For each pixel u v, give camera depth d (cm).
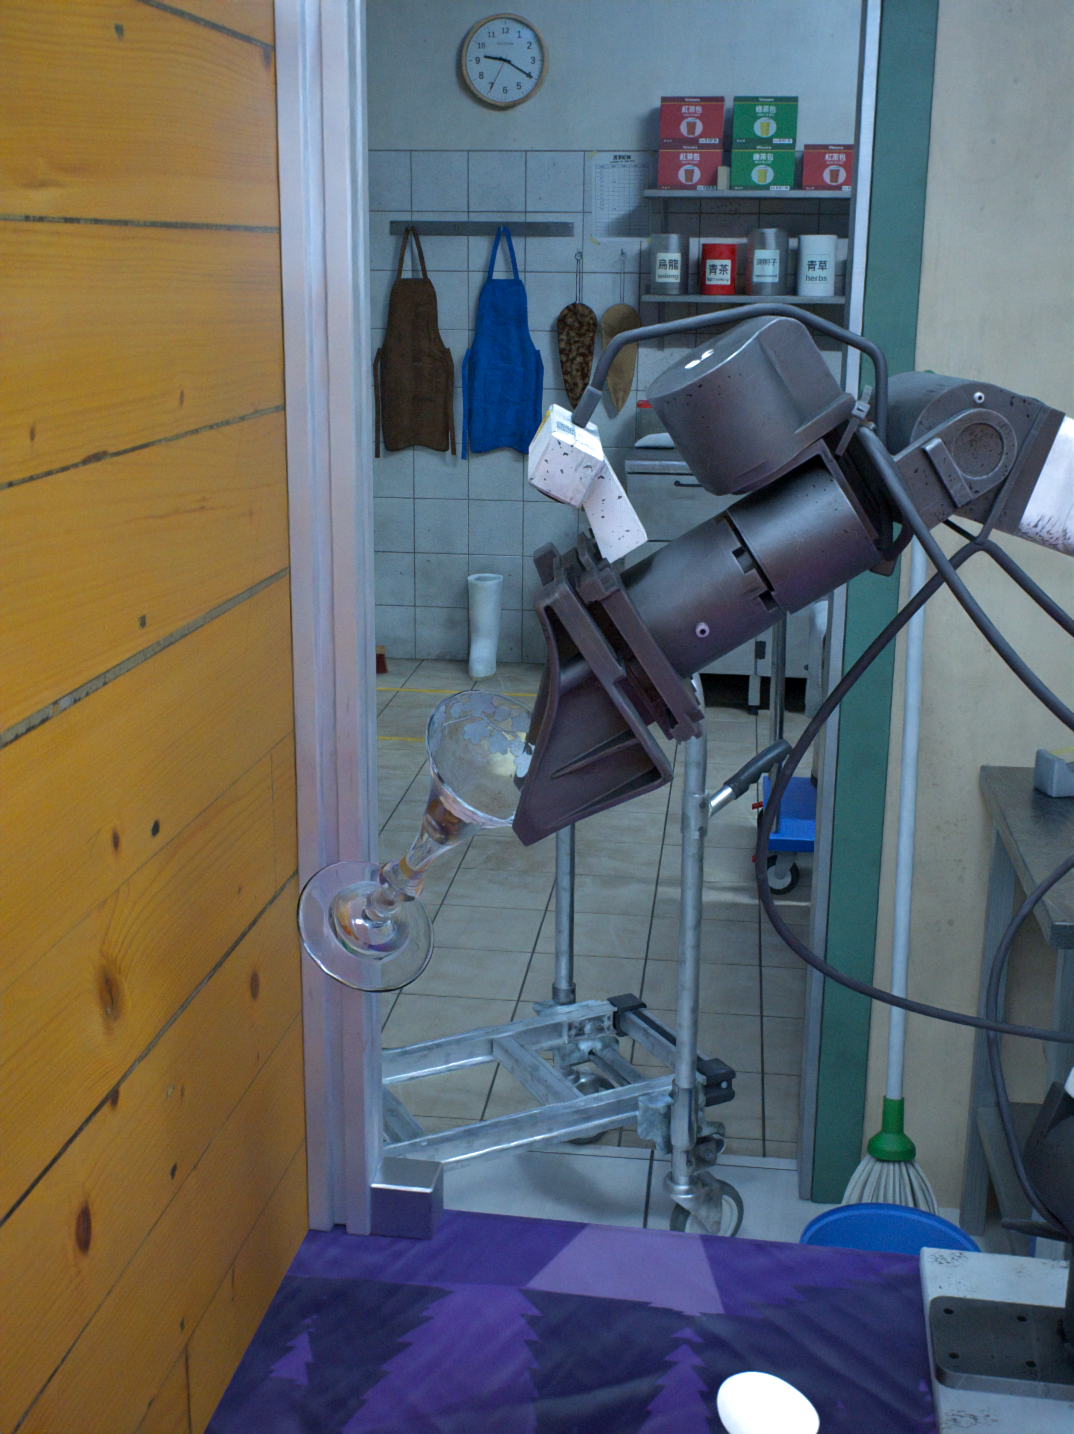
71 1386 70.6
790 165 559.9
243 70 83.4
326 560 95.5
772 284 568.2
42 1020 66.0
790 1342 95.6
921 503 72.2
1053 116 229.5
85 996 70.0
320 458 94.0
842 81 567.7
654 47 572.3
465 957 368.9
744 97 555.8
